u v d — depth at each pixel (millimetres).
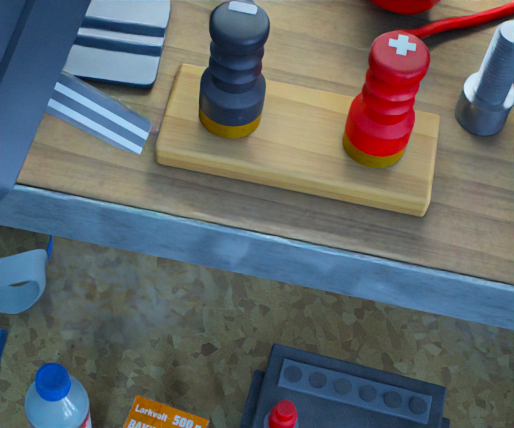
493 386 1271
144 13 588
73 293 1287
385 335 1292
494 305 546
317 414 1060
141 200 536
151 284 1301
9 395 1218
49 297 1282
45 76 393
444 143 568
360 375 1084
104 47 574
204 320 1283
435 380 1269
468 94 558
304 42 595
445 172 559
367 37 600
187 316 1284
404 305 563
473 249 537
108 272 1304
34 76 390
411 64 480
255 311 1294
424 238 538
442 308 558
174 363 1253
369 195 534
